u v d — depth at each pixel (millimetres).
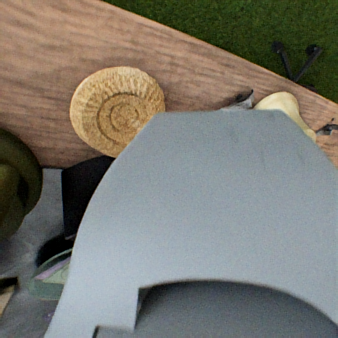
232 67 199
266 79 222
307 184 61
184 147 76
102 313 50
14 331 346
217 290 60
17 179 123
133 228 59
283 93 239
